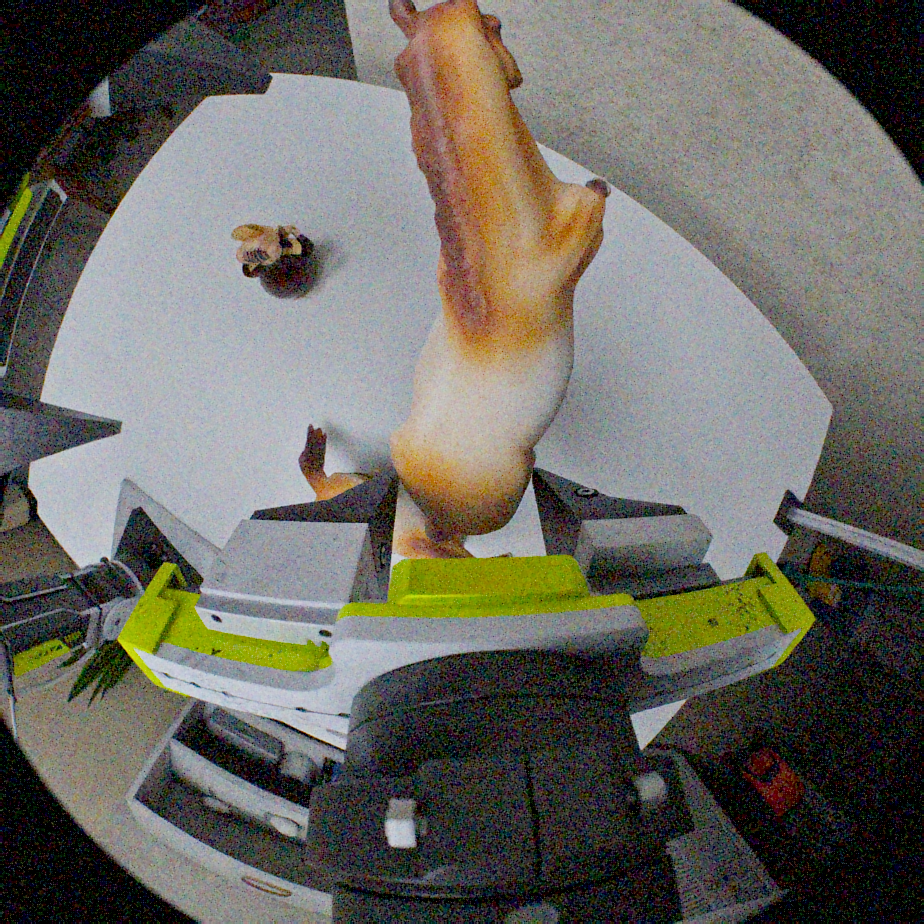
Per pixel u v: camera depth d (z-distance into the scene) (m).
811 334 0.454
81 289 0.327
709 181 0.331
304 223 0.370
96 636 0.219
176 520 0.394
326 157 0.358
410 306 0.398
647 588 0.090
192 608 0.076
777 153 0.206
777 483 0.476
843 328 0.370
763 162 0.236
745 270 0.451
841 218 0.209
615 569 0.094
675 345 0.432
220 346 0.380
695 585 0.089
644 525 0.097
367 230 0.380
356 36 0.256
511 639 0.055
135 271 0.344
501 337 0.097
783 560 1.404
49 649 0.131
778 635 0.070
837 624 1.444
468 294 0.085
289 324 0.387
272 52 0.825
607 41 0.186
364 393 0.406
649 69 0.203
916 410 0.315
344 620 0.057
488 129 0.052
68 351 0.340
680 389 0.439
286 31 0.787
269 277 0.321
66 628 0.162
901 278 0.182
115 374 0.362
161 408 0.380
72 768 0.281
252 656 0.068
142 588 0.318
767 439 0.464
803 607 0.074
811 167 0.183
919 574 0.680
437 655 0.056
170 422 0.384
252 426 0.397
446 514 0.135
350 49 0.893
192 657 0.064
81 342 0.343
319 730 0.460
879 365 0.348
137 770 0.519
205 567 0.398
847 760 1.612
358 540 0.090
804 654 1.563
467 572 0.065
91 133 0.636
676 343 0.431
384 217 0.380
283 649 0.071
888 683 1.733
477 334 0.096
